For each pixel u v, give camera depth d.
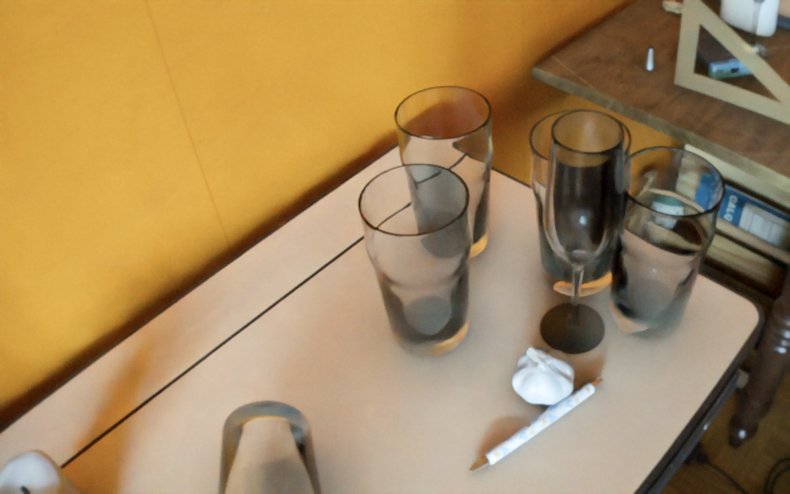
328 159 0.859
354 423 0.601
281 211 0.842
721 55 0.973
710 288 0.651
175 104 0.673
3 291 0.620
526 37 1.035
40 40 0.544
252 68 0.719
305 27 0.743
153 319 0.716
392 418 0.600
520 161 1.178
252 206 0.806
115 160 0.652
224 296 0.727
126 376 0.666
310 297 0.711
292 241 0.773
